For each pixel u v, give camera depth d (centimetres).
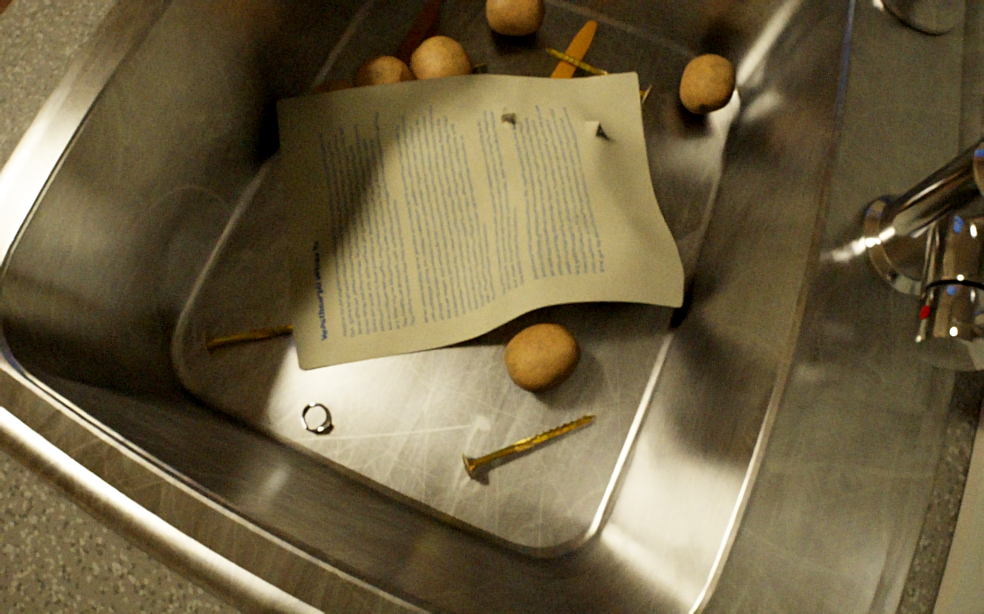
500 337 41.5
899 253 22.8
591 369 40.9
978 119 26.5
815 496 22.1
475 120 44.7
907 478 22.1
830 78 28.7
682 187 44.2
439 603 22.0
